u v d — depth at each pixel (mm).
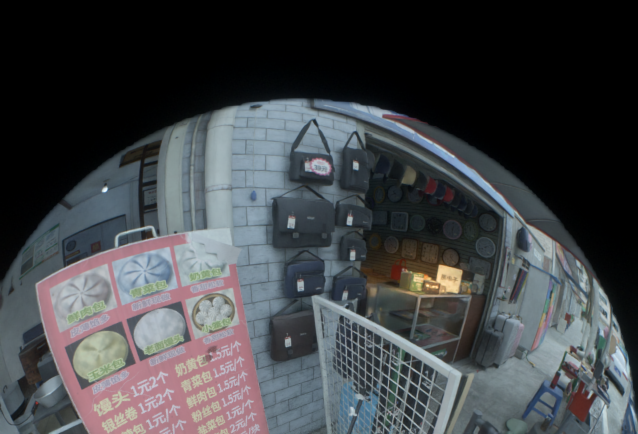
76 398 654
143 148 1018
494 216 1978
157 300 742
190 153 585
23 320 1894
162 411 905
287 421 1875
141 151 1050
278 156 775
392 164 1209
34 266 1552
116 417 780
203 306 872
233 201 855
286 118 585
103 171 860
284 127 640
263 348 1422
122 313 675
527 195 844
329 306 1078
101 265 555
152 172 1719
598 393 1493
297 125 648
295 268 1143
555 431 1813
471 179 1237
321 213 987
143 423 864
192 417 1010
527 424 2208
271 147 723
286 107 491
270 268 1158
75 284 519
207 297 868
